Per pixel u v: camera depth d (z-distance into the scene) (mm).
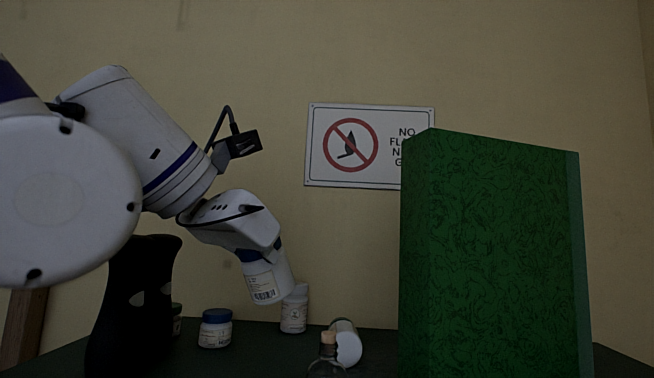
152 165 360
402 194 440
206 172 406
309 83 775
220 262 714
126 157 214
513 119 749
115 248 205
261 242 390
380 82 771
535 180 433
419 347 370
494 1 798
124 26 812
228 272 710
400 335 411
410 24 793
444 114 755
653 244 697
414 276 393
